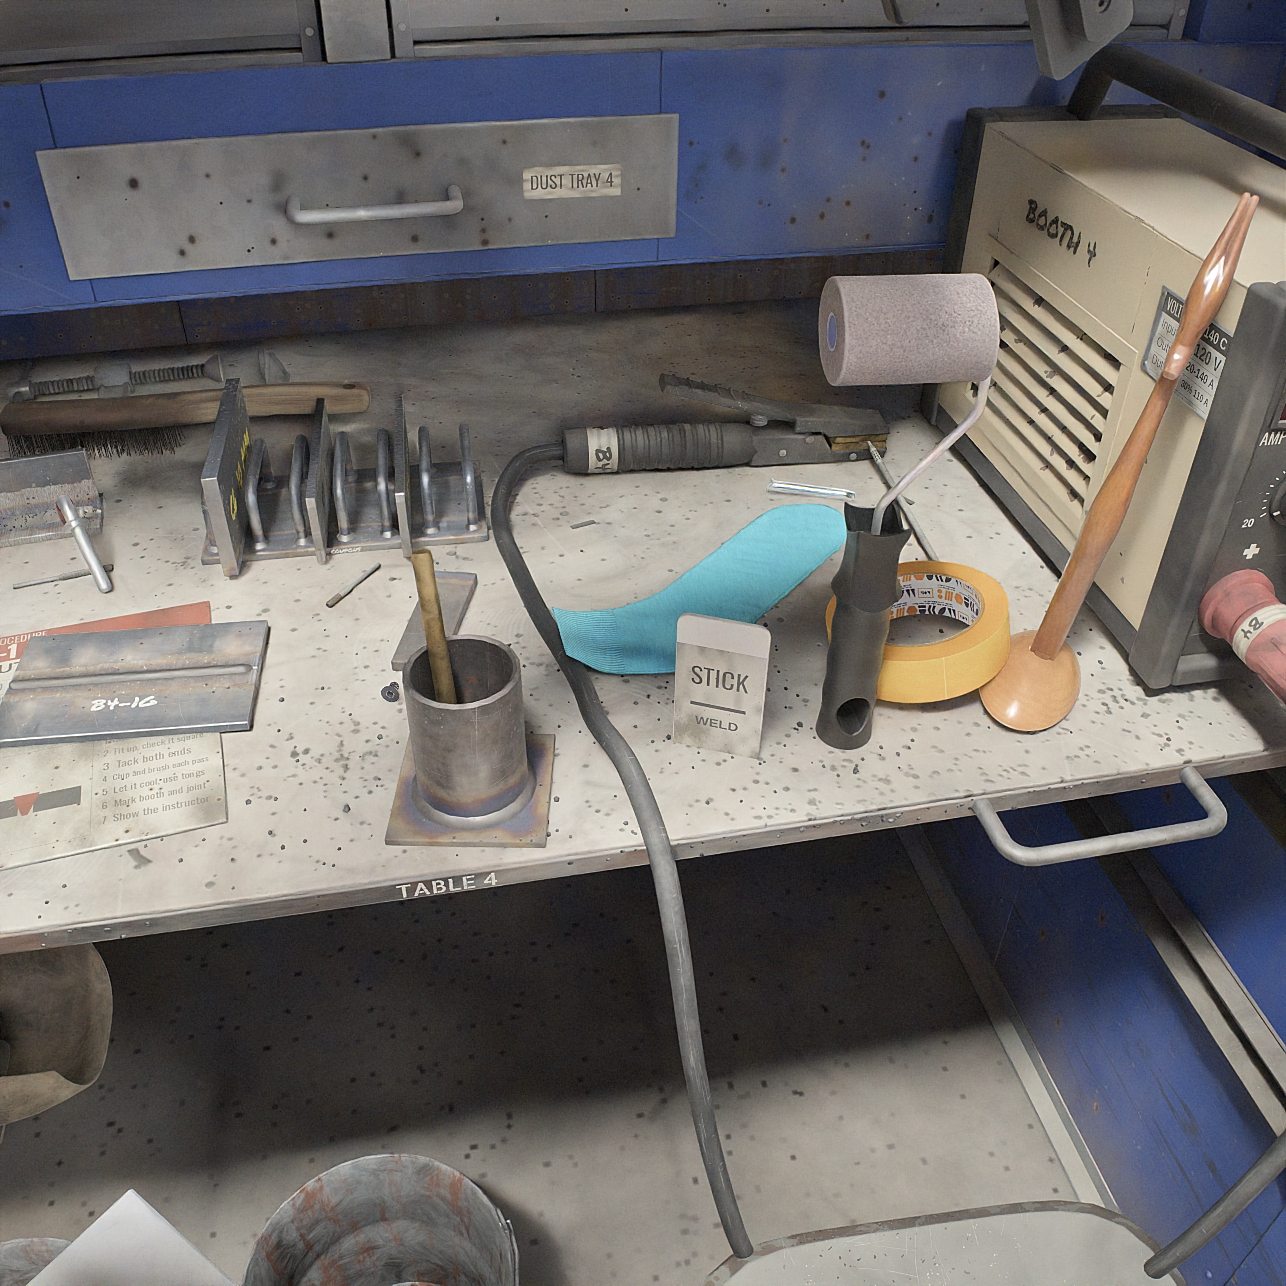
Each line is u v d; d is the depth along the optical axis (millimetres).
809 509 879
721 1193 718
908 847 1826
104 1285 617
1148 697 716
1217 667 704
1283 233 647
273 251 824
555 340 1120
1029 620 777
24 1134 1438
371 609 781
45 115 745
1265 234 645
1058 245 749
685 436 906
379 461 837
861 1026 1578
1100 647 755
